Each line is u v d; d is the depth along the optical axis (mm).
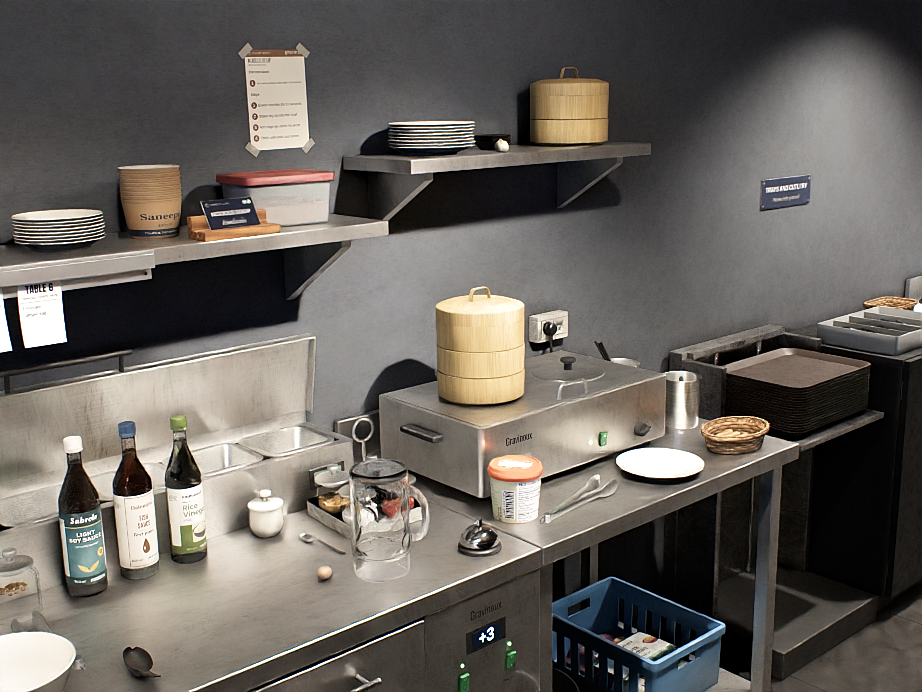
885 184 4137
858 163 3981
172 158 2200
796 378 3307
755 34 3437
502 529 2170
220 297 2324
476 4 2662
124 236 2081
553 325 2942
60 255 1849
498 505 2201
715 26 3296
